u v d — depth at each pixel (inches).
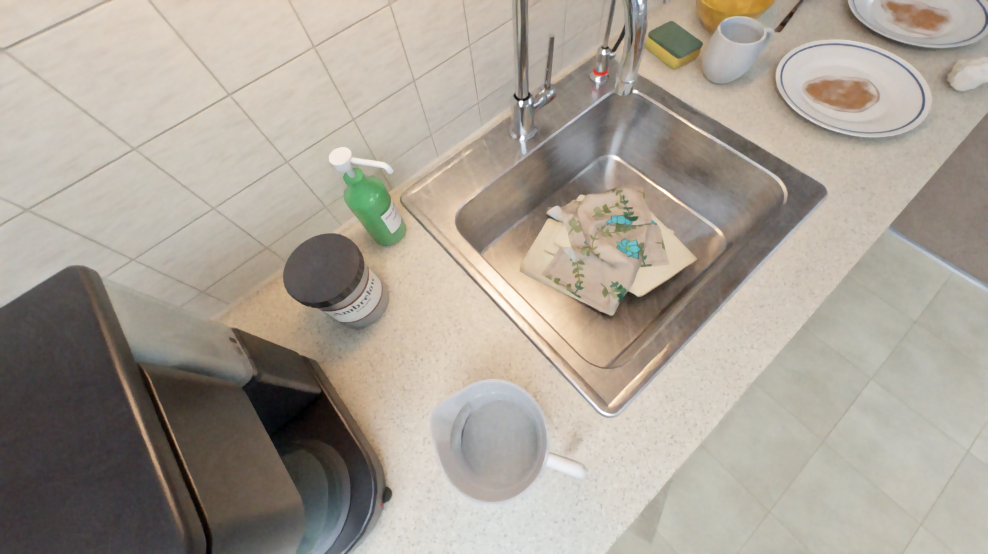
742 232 28.58
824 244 22.92
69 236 15.85
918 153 25.11
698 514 47.11
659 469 18.63
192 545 7.57
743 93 28.52
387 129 23.10
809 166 25.34
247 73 16.18
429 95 23.50
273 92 17.38
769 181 25.60
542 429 16.12
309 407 19.66
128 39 13.12
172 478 8.18
